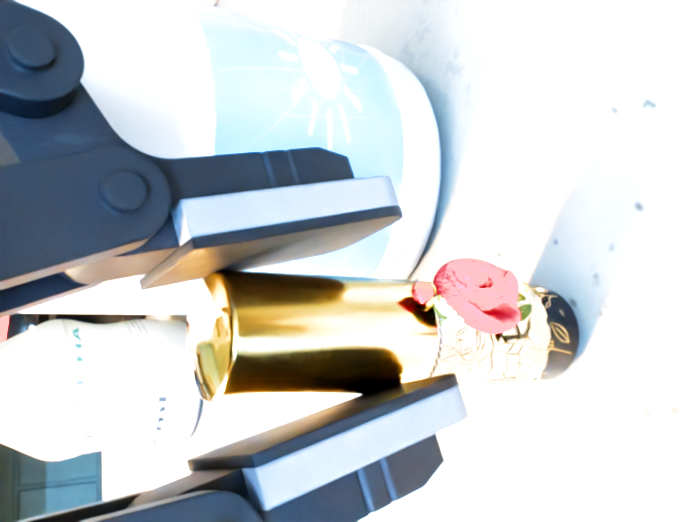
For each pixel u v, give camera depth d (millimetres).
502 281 120
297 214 91
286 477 79
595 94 136
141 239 77
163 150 132
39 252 70
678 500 117
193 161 89
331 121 154
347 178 103
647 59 127
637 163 127
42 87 75
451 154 173
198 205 83
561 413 139
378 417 89
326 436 84
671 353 119
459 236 169
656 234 123
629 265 127
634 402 125
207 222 83
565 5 144
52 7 127
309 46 163
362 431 87
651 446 121
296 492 79
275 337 97
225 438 289
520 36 155
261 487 77
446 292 114
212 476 82
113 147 78
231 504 74
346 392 110
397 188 163
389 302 110
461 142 170
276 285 102
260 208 88
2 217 69
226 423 289
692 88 119
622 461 126
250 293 98
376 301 109
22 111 76
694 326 116
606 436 129
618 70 132
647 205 125
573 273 138
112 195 75
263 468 78
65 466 1734
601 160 134
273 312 98
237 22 155
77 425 284
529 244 149
